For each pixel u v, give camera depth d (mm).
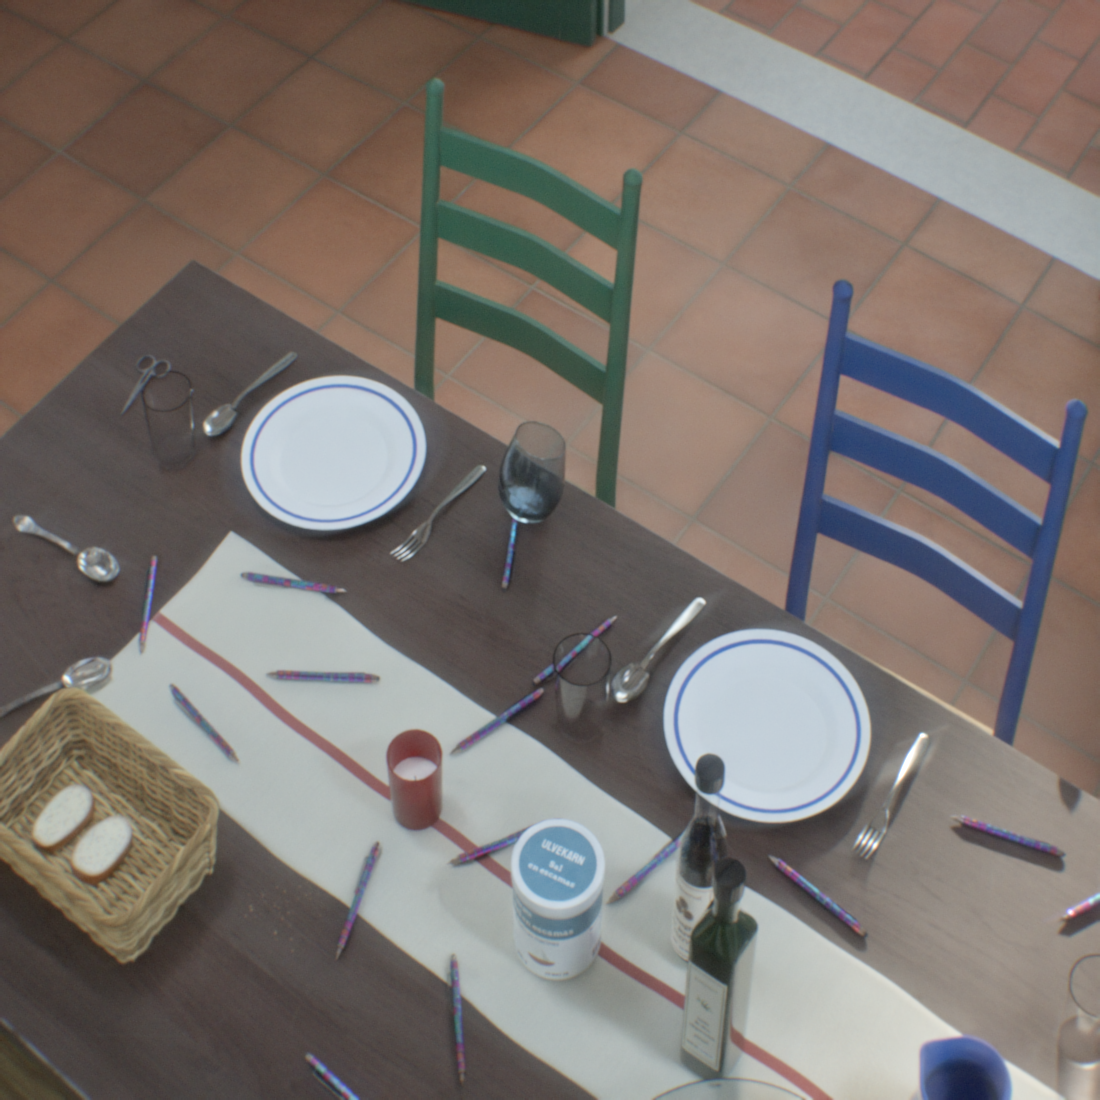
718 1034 2035
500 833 2307
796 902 2248
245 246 4245
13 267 4206
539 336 3046
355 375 2807
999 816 2325
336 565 2574
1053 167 4470
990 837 2305
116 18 4838
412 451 2684
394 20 4814
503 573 2558
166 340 2855
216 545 2595
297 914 2231
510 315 3062
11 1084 2424
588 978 2182
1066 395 3970
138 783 2308
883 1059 2115
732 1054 2079
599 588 2553
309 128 4522
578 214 2898
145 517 2627
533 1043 2128
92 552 2576
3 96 4627
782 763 2369
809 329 4085
